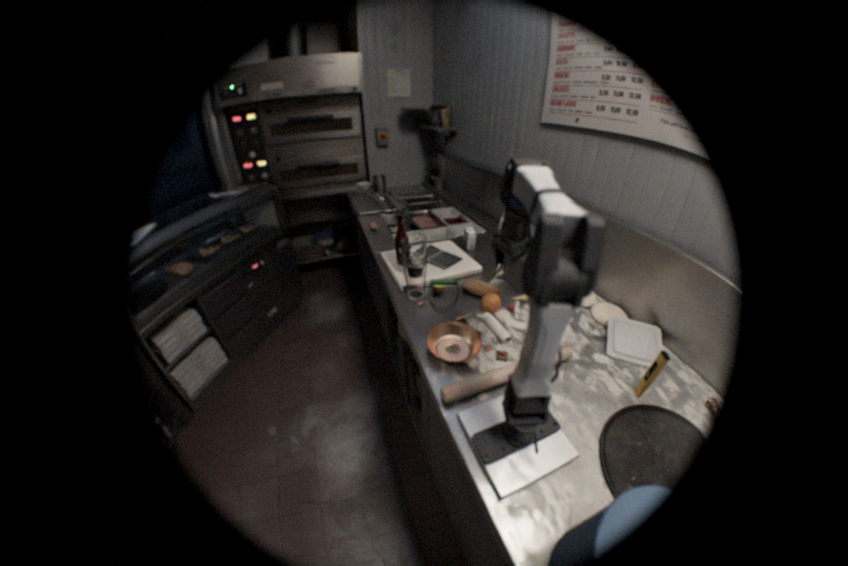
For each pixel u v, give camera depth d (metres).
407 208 1.960
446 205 1.971
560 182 1.146
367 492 1.230
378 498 1.207
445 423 0.631
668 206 0.747
